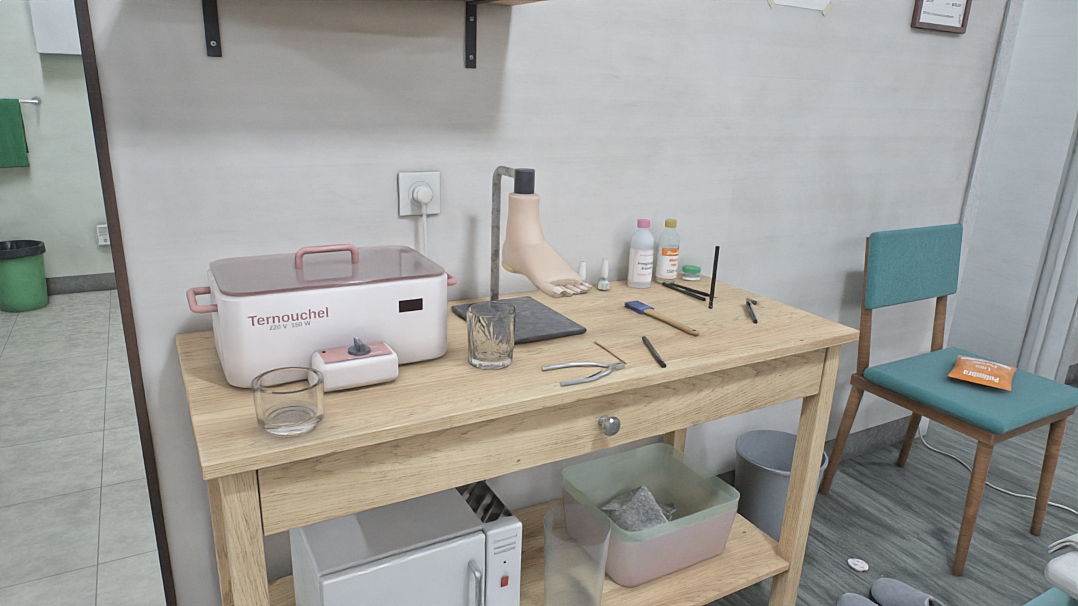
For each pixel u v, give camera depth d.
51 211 3.725
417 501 1.292
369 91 1.300
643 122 1.618
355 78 1.281
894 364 2.042
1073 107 2.838
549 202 1.556
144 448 1.279
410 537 1.190
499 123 1.444
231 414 0.966
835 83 1.886
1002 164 3.107
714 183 1.777
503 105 1.437
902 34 1.961
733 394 1.311
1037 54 2.933
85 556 1.803
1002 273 3.159
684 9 1.585
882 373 1.977
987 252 3.208
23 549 1.819
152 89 1.132
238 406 0.990
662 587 1.480
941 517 2.117
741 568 1.548
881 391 1.990
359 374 1.043
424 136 1.375
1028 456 2.501
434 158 1.398
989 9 2.118
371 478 0.984
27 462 2.218
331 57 1.251
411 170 1.382
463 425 1.035
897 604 1.690
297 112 1.249
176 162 1.179
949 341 3.416
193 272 1.240
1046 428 2.721
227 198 1.233
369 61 1.284
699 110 1.688
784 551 1.578
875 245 1.950
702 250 1.822
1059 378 3.063
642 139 1.630
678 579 1.506
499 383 1.099
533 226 1.275
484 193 1.473
